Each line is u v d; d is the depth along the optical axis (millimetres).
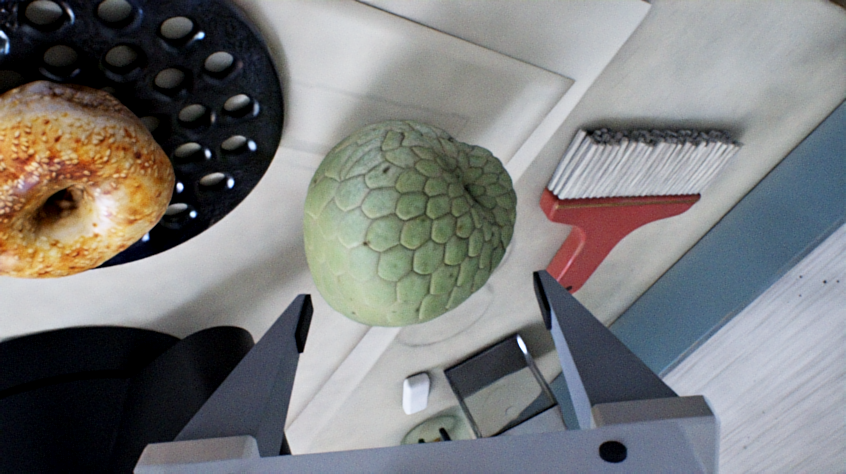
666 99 518
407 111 405
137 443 426
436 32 371
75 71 306
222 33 317
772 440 686
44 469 416
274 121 364
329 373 586
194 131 351
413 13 359
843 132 610
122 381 443
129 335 450
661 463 169
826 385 652
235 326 449
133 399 439
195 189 377
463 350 689
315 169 411
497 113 433
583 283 638
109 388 438
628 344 755
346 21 346
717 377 729
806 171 631
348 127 397
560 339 252
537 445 179
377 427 744
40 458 416
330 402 626
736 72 526
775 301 690
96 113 300
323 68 362
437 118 418
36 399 419
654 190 573
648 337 738
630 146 515
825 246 659
